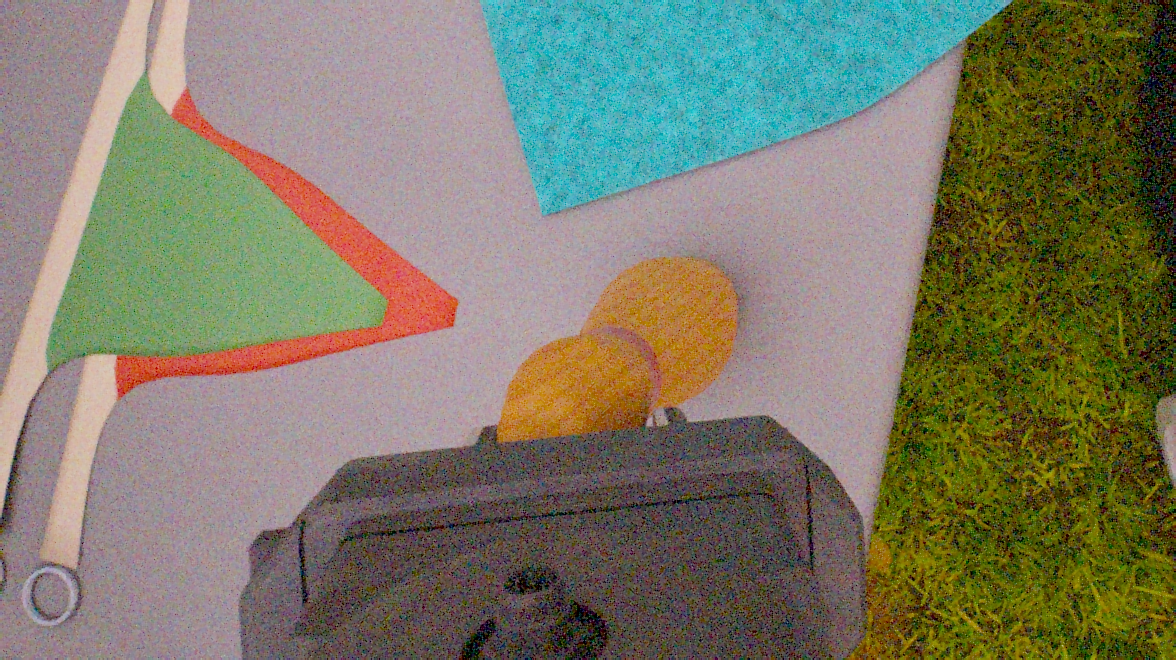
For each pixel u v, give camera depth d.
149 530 0.482
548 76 0.469
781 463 0.184
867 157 0.454
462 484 0.177
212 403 0.482
